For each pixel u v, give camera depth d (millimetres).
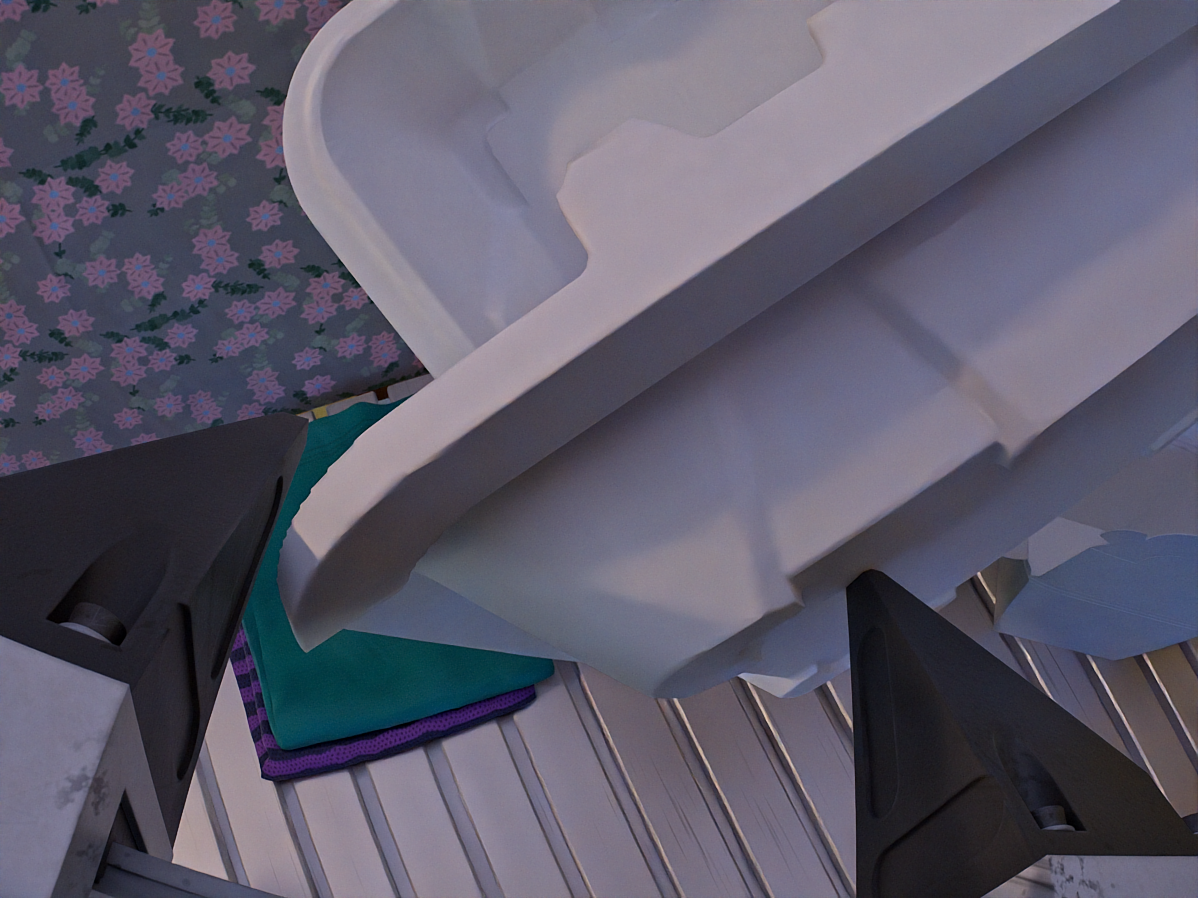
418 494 91
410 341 248
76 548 77
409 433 87
